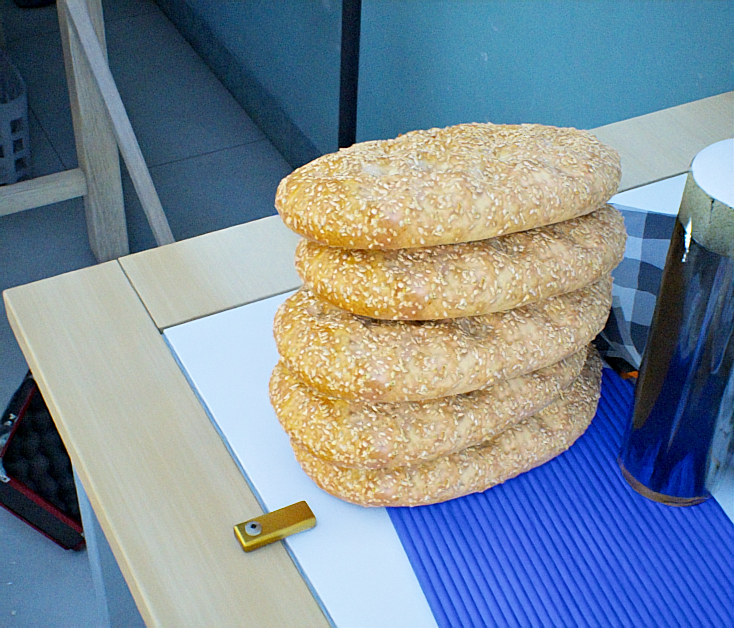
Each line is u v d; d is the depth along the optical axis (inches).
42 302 26.98
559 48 55.95
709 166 18.96
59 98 97.33
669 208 30.59
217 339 26.27
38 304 26.92
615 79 52.84
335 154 22.10
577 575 21.63
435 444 21.40
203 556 21.81
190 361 25.71
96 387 24.99
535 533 22.33
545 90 57.96
